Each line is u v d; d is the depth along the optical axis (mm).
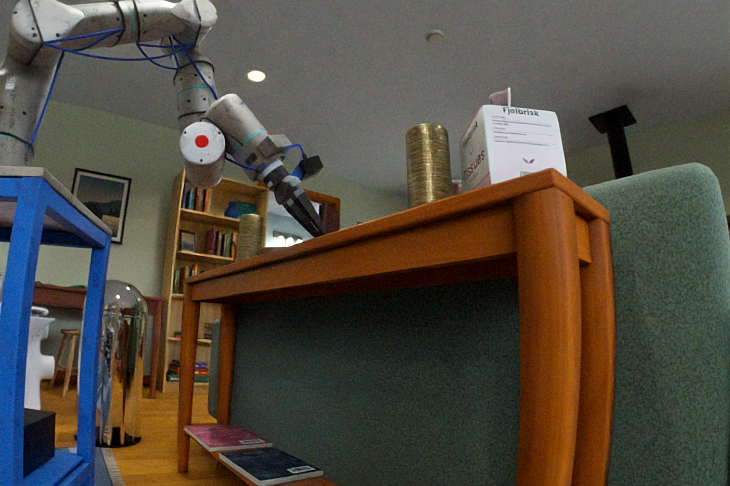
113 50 2486
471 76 2577
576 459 427
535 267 382
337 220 941
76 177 3130
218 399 1465
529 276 387
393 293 859
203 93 934
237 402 1459
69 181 3112
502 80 2562
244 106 856
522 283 393
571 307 359
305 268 801
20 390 489
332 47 2447
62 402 2210
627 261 460
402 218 562
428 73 2616
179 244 3347
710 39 1658
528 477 350
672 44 1805
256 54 2561
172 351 3376
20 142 682
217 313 3637
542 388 356
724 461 318
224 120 836
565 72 2334
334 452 946
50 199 562
